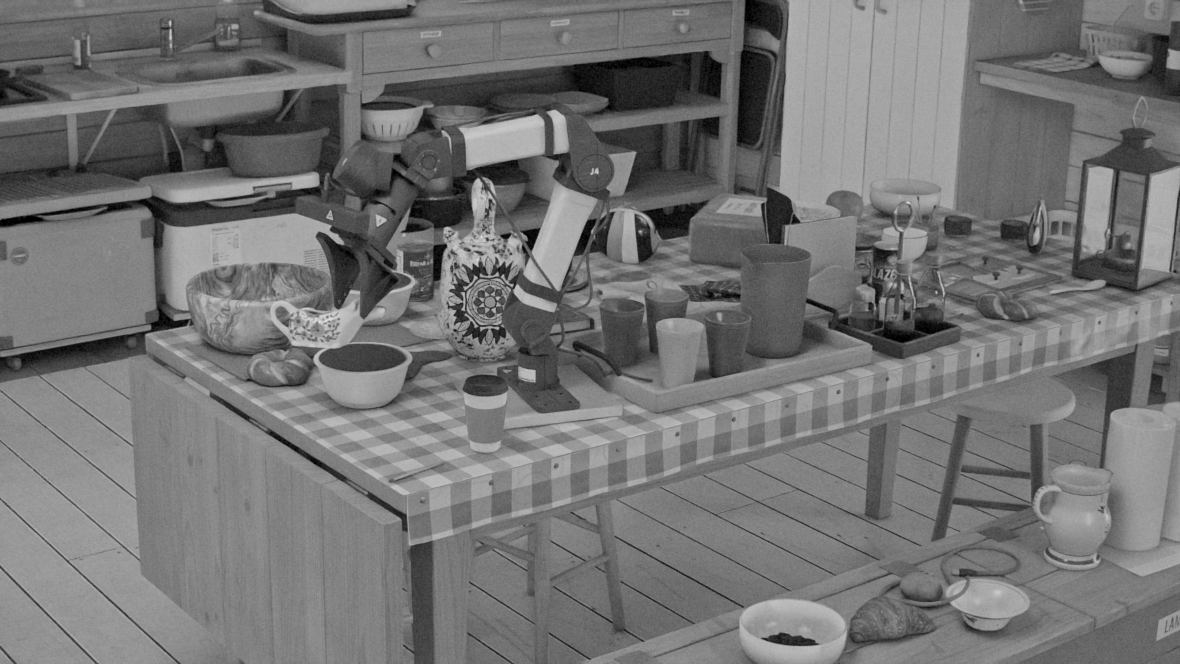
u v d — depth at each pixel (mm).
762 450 3065
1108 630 2946
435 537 2590
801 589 2972
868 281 3612
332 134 6027
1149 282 3618
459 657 2773
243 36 5964
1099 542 3047
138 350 5395
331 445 2712
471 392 2664
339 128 6111
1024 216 5684
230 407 3167
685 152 7266
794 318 3110
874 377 3088
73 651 3622
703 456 2888
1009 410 3798
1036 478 3855
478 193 3013
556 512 2819
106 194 5168
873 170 5764
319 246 5596
